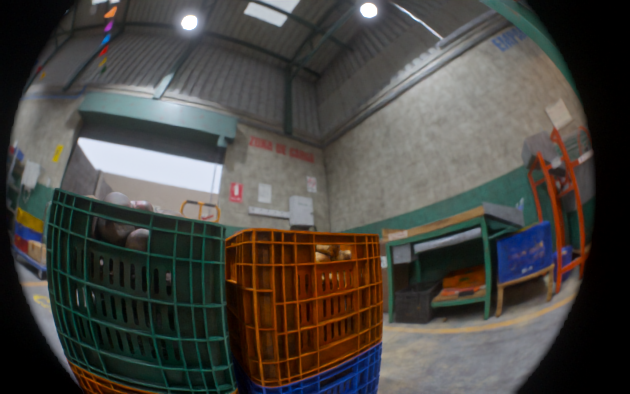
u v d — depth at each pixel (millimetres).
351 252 406
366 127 3101
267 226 2829
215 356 190
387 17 2820
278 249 316
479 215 937
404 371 543
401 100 2489
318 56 4409
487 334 463
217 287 240
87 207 150
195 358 170
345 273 379
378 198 2699
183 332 182
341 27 3615
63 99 975
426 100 2098
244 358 258
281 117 3944
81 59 1190
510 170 1076
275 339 241
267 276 289
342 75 4107
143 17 1959
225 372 184
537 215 715
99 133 1741
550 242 335
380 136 2815
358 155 3188
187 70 2929
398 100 2539
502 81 1007
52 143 878
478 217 945
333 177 3670
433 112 2007
